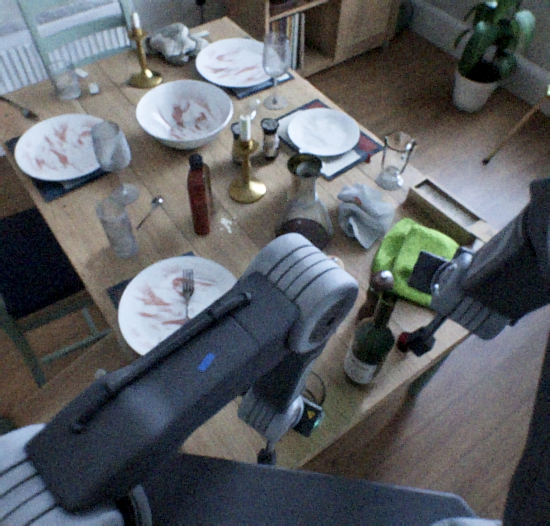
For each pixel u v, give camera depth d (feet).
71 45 7.361
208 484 1.676
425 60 10.084
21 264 4.989
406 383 3.534
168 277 3.835
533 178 8.175
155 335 3.554
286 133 4.881
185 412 1.301
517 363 6.252
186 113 4.916
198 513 1.624
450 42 10.103
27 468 1.222
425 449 5.616
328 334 1.655
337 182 4.529
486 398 5.978
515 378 6.134
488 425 5.789
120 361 4.533
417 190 4.281
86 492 1.181
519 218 1.141
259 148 4.772
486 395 6.000
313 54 9.499
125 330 3.514
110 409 1.264
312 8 9.189
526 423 5.812
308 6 8.328
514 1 7.487
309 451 3.146
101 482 1.187
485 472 5.486
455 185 8.045
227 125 4.958
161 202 4.344
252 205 4.345
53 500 1.186
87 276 3.880
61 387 4.380
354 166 4.646
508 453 5.609
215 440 3.174
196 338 1.400
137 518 1.588
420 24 10.495
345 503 1.651
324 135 4.844
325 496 1.662
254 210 4.312
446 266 1.875
